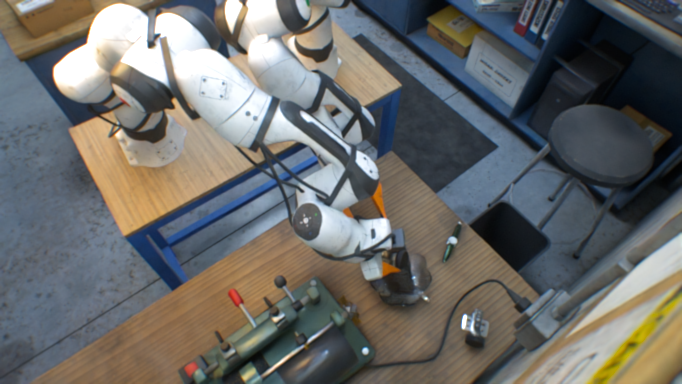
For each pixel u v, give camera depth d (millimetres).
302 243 1239
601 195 2349
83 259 2165
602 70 2182
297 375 919
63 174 2417
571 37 2207
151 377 1054
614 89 2449
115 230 2248
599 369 292
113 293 2079
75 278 2114
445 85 2805
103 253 2182
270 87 1016
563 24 2025
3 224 2256
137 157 1294
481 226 2004
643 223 1863
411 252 1230
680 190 1820
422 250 1234
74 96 1019
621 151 1623
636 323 323
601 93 2300
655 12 1683
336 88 1116
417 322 1130
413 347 1098
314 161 2317
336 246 883
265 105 815
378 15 2987
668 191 2412
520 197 2384
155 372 1060
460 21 2746
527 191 2404
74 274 2124
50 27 1677
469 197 2379
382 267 1027
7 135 2549
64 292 2078
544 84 2449
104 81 1032
